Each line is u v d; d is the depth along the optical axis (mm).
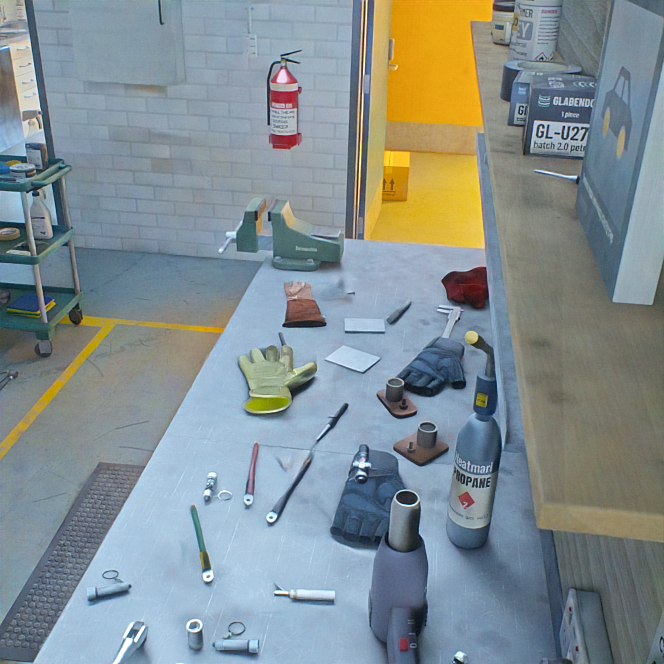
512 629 1188
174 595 1232
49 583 2417
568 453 389
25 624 2276
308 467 1528
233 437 1610
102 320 4017
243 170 4510
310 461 1545
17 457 2990
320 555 1317
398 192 5844
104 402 3342
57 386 3445
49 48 4338
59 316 3661
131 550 1317
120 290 4344
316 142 4374
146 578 1262
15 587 2414
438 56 6718
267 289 2259
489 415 1235
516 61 1199
